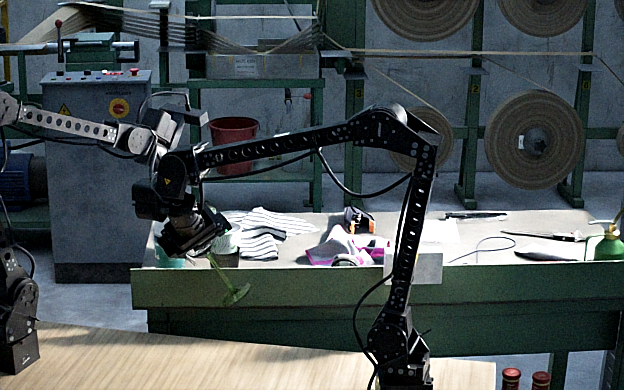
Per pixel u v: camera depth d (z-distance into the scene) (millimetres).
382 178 5896
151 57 5709
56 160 4226
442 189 5717
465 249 2552
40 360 2079
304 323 2319
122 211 4314
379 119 1736
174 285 2197
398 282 1842
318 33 5003
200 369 2064
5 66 4975
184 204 1914
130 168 4256
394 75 5822
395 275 1843
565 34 5798
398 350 1858
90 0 4913
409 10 4948
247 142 1851
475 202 5387
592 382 3614
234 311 2248
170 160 1869
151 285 2194
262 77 4920
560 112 5155
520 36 5789
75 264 4399
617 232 2349
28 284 2015
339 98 5847
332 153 5947
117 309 4188
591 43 5199
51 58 5674
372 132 1746
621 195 5648
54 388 1970
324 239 2611
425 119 5127
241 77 4914
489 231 2673
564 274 2243
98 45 4473
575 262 2236
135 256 4381
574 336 2373
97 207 4302
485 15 5739
